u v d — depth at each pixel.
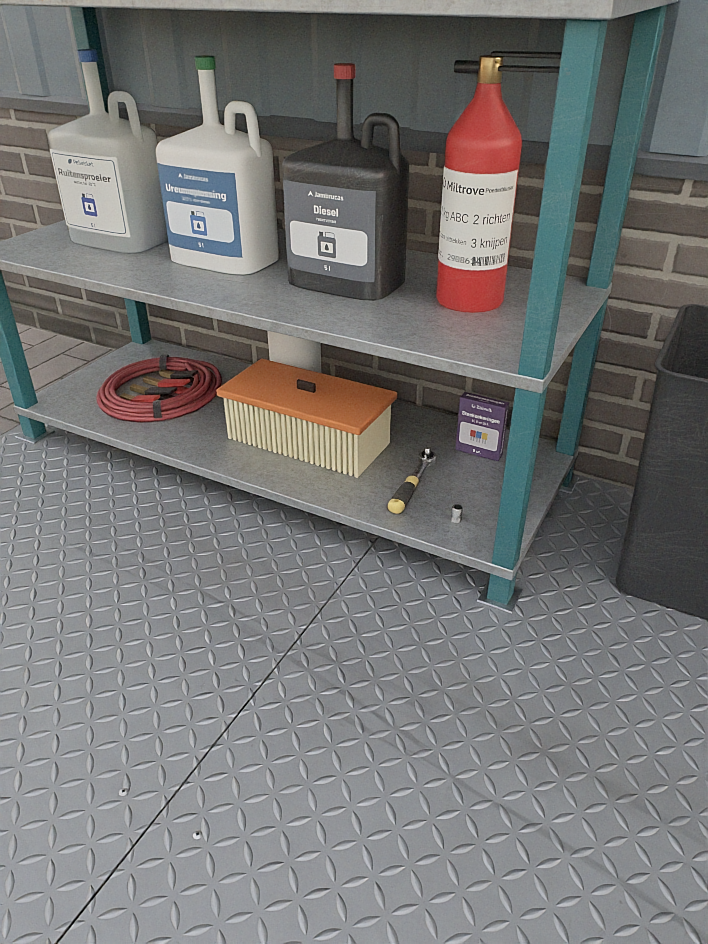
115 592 1.252
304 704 1.061
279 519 1.414
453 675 1.103
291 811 0.927
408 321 1.144
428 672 1.108
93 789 0.954
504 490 1.103
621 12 0.767
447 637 1.165
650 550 1.169
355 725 1.032
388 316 1.160
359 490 1.355
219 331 1.815
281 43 1.372
